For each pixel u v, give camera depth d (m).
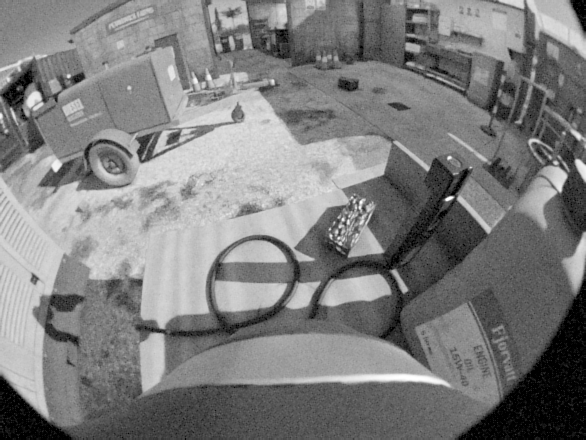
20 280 0.398
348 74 4.118
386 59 4.965
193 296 0.236
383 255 0.242
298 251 0.281
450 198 0.140
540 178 0.055
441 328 0.090
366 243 0.270
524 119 1.470
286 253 0.282
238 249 0.297
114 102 1.580
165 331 0.180
